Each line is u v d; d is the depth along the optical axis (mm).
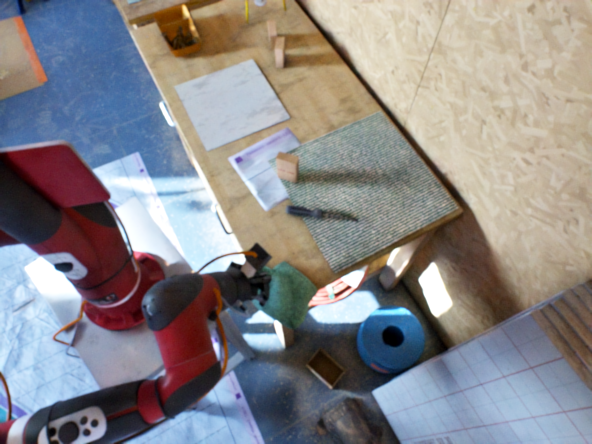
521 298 1154
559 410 869
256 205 1169
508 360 951
